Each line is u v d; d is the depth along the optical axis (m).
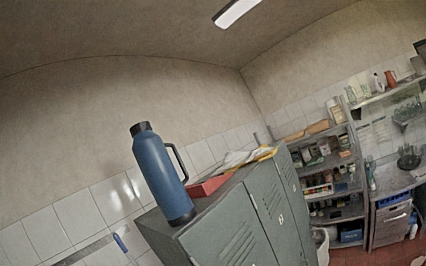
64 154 0.456
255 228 0.486
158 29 0.731
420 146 0.641
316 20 1.067
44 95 0.397
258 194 0.555
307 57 1.348
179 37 0.901
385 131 0.987
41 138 0.377
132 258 0.491
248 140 1.512
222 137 1.240
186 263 0.329
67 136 0.481
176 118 0.976
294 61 1.463
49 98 0.420
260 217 0.524
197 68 1.307
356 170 1.290
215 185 0.554
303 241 0.783
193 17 0.750
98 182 0.547
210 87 1.350
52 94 0.433
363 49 0.873
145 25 0.645
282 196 0.700
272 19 0.992
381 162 1.081
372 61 0.857
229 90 1.576
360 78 1.036
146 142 0.347
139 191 0.675
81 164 0.509
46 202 0.340
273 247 0.531
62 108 0.475
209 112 1.227
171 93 1.003
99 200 0.526
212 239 0.356
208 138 1.124
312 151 1.597
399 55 0.561
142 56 0.901
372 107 1.042
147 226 0.438
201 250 0.323
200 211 0.398
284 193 0.726
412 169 0.619
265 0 0.728
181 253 0.315
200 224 0.348
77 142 0.515
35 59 0.300
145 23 0.630
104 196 0.548
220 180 0.584
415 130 0.672
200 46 1.120
